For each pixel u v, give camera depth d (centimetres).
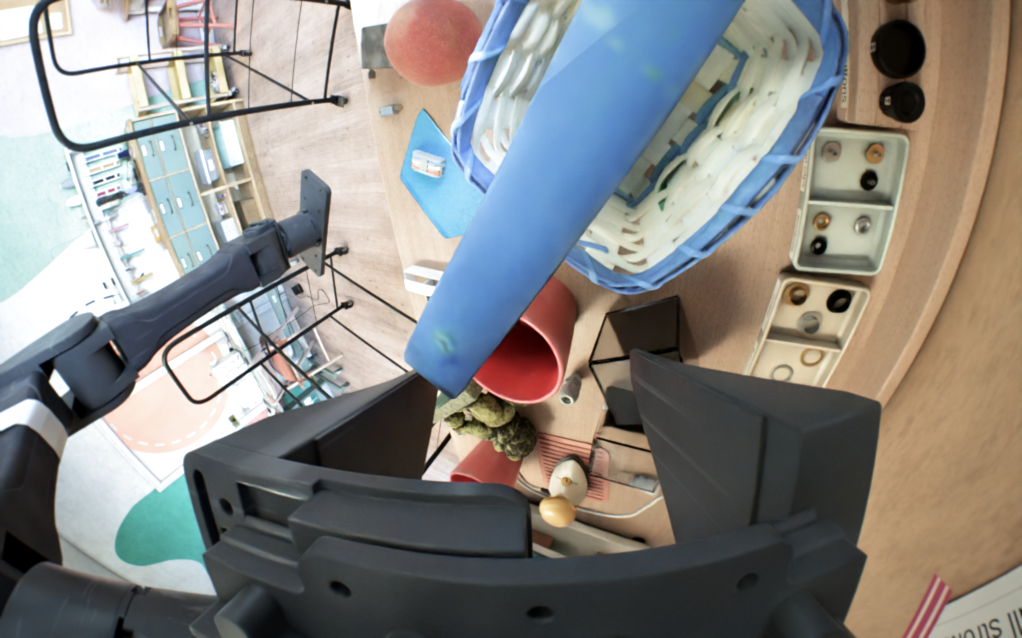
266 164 221.3
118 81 145.0
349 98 151.4
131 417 168.3
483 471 42.8
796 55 11.0
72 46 109.6
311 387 301.8
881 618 6.9
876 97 11.5
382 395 7.8
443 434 251.1
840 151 15.3
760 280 22.4
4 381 11.3
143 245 181.4
